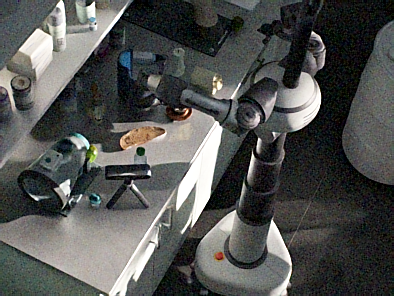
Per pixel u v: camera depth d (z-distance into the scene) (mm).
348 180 4152
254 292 3513
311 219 4008
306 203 4058
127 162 3045
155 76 2607
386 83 3651
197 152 3093
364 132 3939
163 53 3360
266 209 3213
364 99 3840
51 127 3112
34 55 2563
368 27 4768
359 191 4119
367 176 4124
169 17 3465
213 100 2573
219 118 2578
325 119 4363
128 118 3161
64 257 2808
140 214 2924
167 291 3739
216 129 3424
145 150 2940
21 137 2518
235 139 3913
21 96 2516
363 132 3946
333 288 3805
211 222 3960
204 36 3382
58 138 3086
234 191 4069
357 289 3810
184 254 3852
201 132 3146
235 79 3307
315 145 4262
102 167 3025
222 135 3590
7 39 2262
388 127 3787
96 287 2753
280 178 4131
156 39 3401
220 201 4030
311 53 2752
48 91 2625
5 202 2914
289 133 4295
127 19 3442
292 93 2644
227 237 3612
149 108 3133
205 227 3942
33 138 3078
